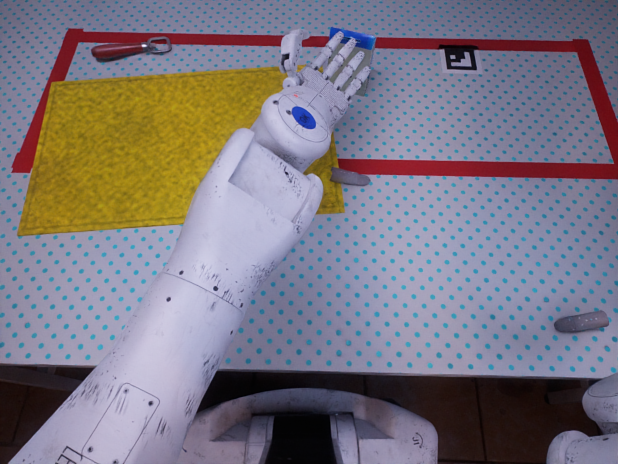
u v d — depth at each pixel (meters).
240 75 0.746
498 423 1.171
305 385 1.214
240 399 0.891
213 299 0.313
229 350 0.542
